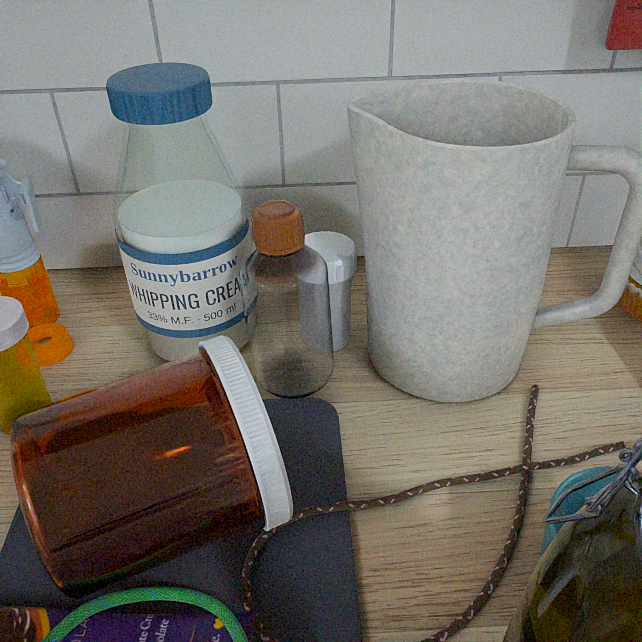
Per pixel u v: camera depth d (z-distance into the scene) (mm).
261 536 307
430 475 342
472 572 298
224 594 289
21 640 249
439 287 330
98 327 450
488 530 315
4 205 396
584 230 510
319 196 481
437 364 362
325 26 408
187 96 322
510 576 296
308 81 428
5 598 289
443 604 286
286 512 277
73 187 467
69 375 411
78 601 288
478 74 431
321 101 437
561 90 440
